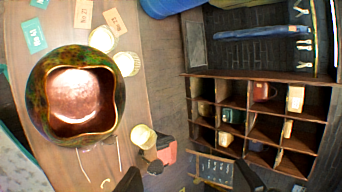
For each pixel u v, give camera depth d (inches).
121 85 14.19
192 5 48.87
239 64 69.12
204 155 77.25
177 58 74.45
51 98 12.86
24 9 10.16
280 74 47.82
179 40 74.36
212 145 74.52
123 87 14.80
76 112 14.75
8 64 9.91
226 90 70.96
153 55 64.85
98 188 16.99
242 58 67.18
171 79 72.97
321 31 37.48
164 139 49.64
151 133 22.47
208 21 76.46
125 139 19.59
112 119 16.07
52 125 12.37
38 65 9.19
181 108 79.43
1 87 28.73
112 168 18.41
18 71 10.70
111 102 16.70
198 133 84.24
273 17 51.02
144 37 60.97
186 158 86.84
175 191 83.68
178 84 76.40
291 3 43.44
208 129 91.07
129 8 18.23
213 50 78.81
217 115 67.22
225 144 68.06
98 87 16.27
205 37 80.65
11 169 13.07
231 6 56.35
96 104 16.25
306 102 47.09
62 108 13.70
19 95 10.91
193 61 75.22
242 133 59.75
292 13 44.45
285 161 49.97
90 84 15.63
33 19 10.98
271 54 55.96
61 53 10.34
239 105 59.32
